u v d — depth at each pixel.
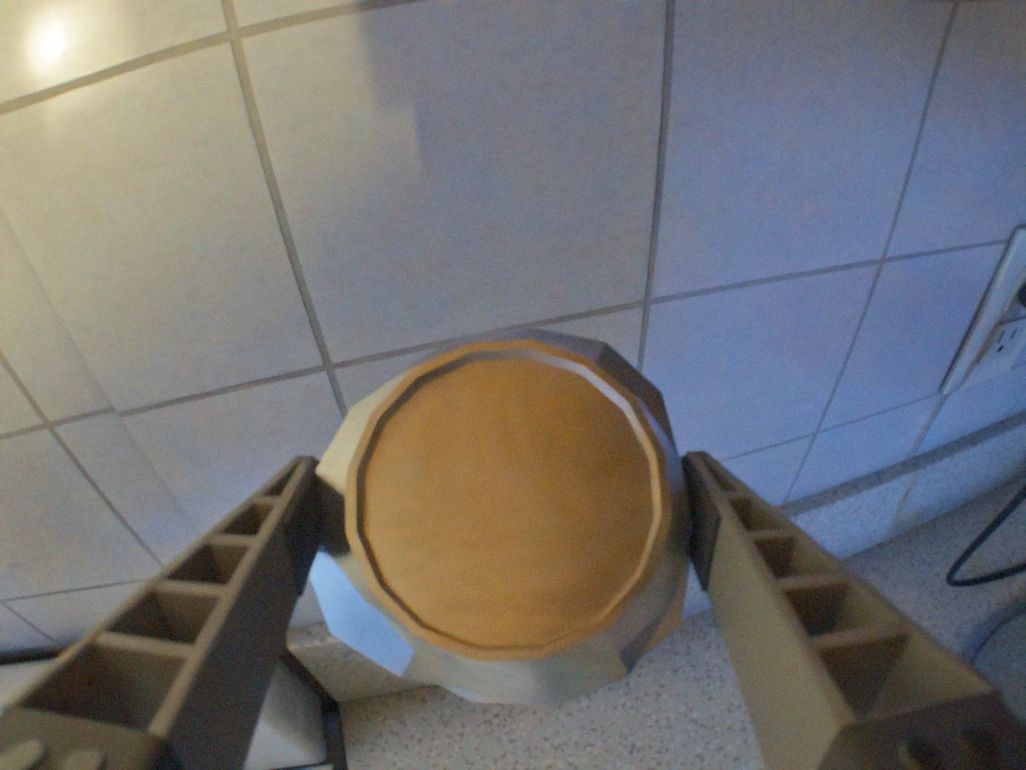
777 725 0.071
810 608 0.081
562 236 0.191
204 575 0.090
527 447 0.111
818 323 0.249
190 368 0.191
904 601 0.399
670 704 0.373
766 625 0.078
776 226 0.207
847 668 0.069
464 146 0.163
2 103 0.119
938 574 0.409
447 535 0.108
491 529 0.107
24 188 0.134
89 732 0.053
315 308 0.188
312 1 0.127
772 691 0.074
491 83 0.152
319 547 0.117
